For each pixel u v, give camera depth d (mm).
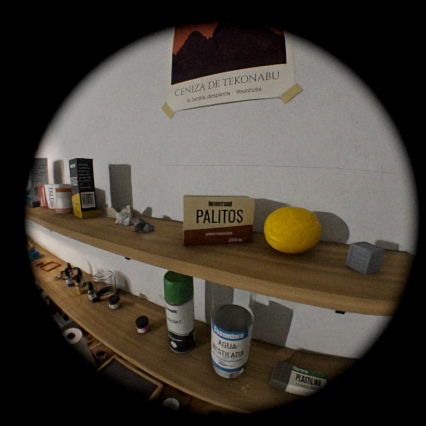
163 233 343
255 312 423
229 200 280
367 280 189
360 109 263
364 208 295
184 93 375
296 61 283
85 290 580
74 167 407
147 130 434
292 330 396
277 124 322
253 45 301
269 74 305
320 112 290
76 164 396
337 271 213
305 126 305
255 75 314
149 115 423
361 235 305
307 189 327
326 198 317
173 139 411
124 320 471
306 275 205
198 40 335
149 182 464
